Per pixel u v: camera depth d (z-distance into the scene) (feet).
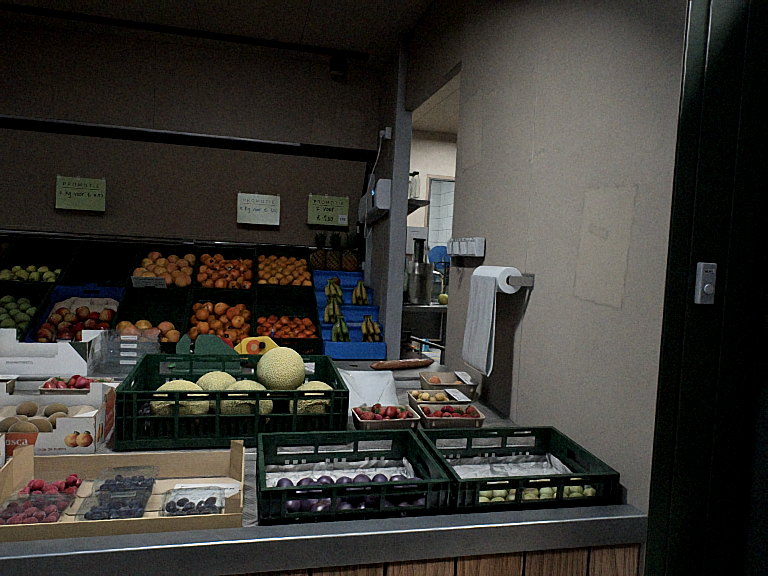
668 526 4.148
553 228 5.502
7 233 13.109
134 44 11.971
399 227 11.157
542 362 5.608
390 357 11.276
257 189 13.249
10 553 3.184
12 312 10.779
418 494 4.077
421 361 7.698
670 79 4.044
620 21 4.622
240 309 12.050
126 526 3.497
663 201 4.063
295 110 12.820
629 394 4.339
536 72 5.952
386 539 3.651
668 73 4.066
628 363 4.363
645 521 4.103
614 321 4.546
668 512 4.141
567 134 5.324
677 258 4.023
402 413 5.500
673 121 3.999
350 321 12.272
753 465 4.202
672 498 4.136
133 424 4.745
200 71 12.304
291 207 13.653
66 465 4.302
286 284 12.680
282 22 10.737
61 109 11.727
